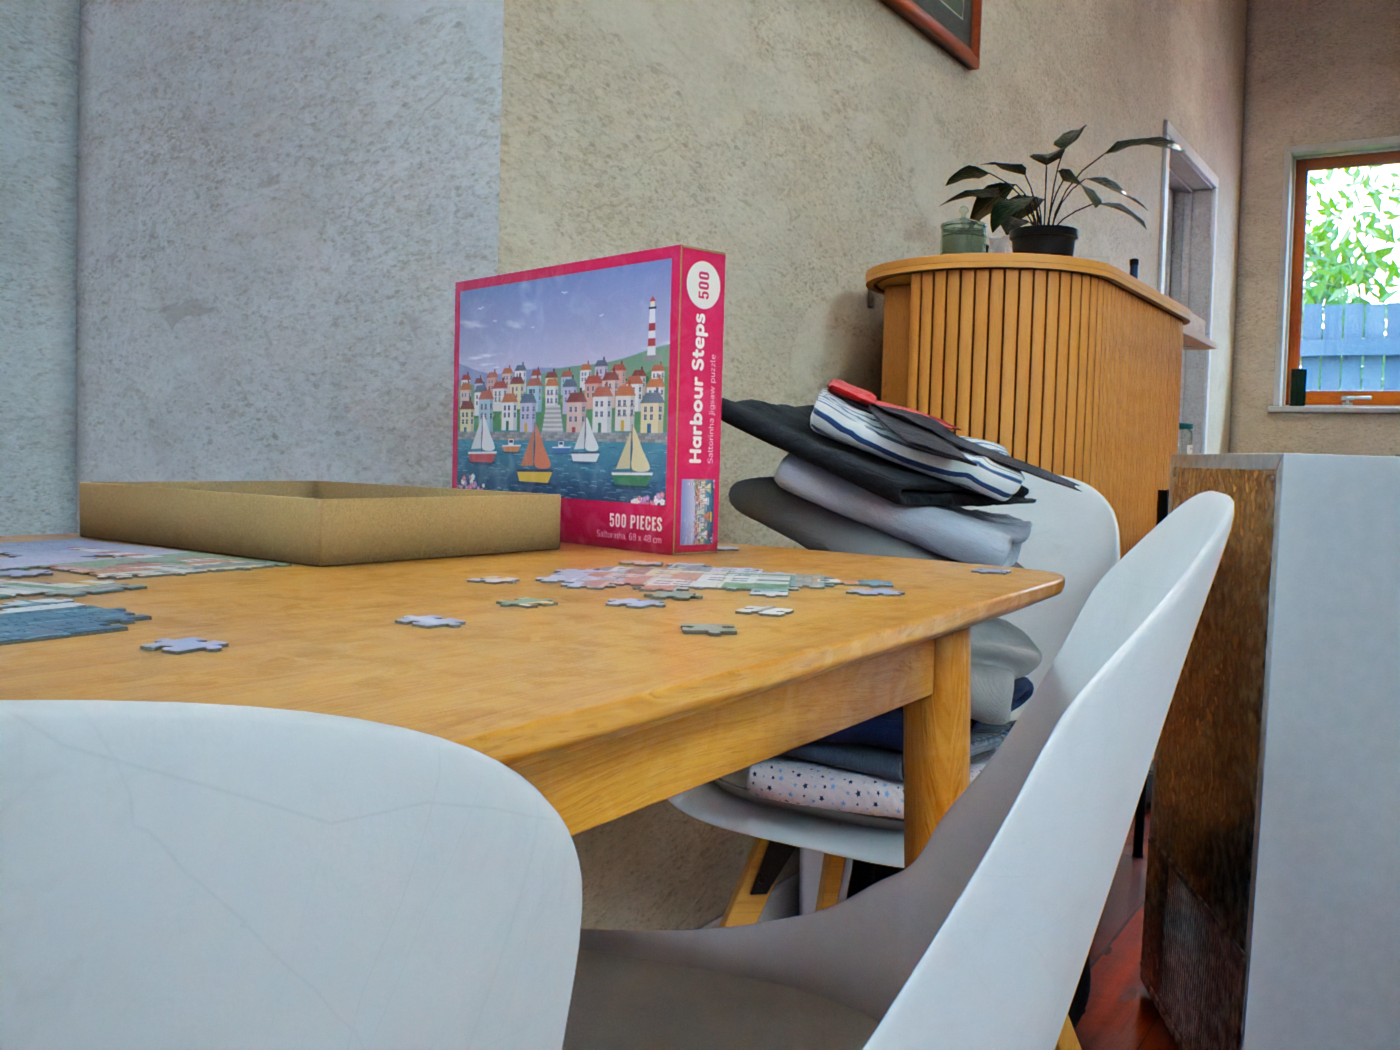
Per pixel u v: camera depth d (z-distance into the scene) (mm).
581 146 1497
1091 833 389
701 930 892
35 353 1875
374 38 1494
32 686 418
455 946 115
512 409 1211
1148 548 712
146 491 992
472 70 1398
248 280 1657
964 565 1014
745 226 1831
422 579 795
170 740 78
